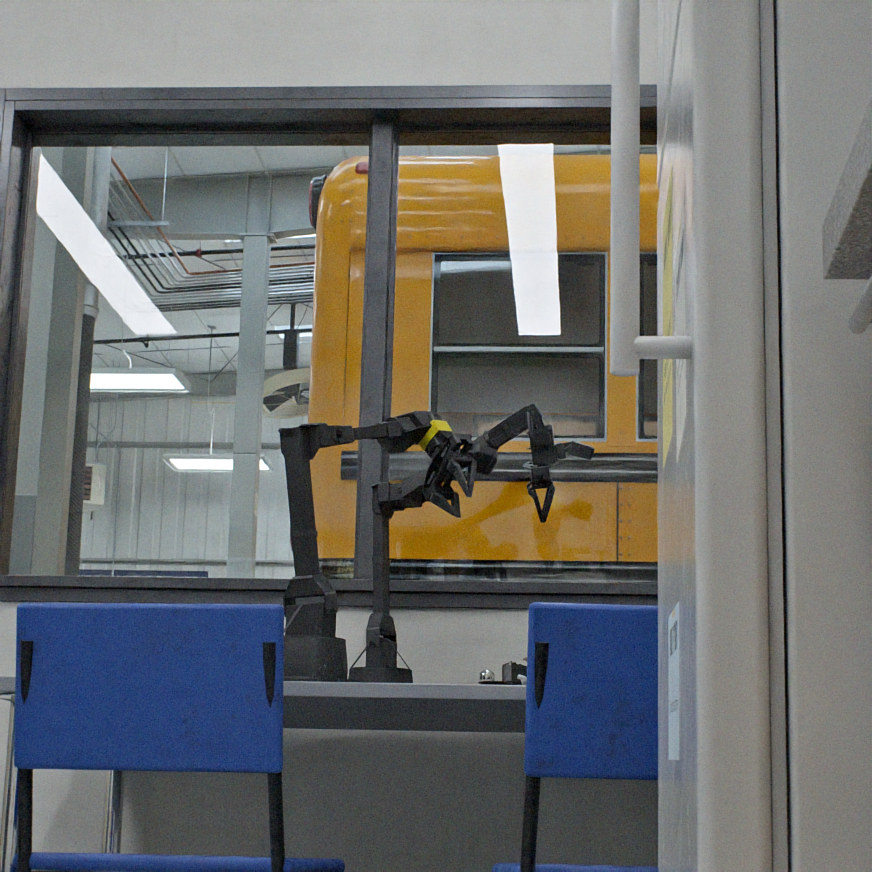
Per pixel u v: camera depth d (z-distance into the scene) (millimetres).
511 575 6107
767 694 1295
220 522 24136
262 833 3776
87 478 23001
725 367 1346
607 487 6168
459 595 3848
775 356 1358
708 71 1399
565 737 2556
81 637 2687
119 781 3716
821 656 1294
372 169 4141
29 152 4250
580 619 2568
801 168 1377
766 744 1286
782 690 1303
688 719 1399
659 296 2017
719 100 1393
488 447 3454
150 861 2675
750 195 1375
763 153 1394
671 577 1690
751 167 1380
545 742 2554
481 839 3744
